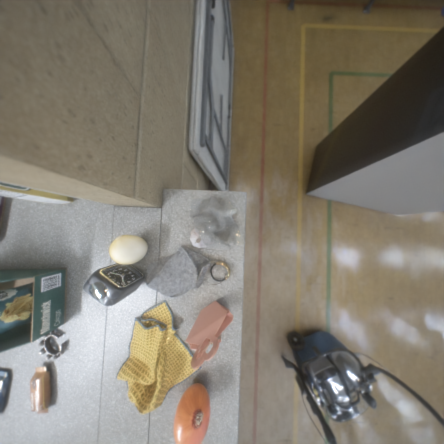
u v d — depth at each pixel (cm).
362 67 128.9
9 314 25.1
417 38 130.2
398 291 121.3
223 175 97.4
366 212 123.8
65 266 31.5
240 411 117.1
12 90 9.7
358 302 120.8
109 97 17.3
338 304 120.7
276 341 119.4
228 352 30.9
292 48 129.4
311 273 121.7
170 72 34.1
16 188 23.3
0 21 9.0
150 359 28.5
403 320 120.4
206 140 59.4
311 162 125.4
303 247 122.5
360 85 128.3
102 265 31.5
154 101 27.5
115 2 17.7
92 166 15.5
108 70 17.1
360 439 116.6
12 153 9.9
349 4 131.1
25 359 30.7
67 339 30.9
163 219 32.0
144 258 31.6
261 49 129.3
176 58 37.4
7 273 28.1
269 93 127.7
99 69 15.9
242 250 31.7
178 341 30.7
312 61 129.0
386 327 120.1
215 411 30.4
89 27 14.6
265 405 117.4
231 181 124.5
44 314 27.4
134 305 31.2
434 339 119.8
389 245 122.8
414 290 121.4
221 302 31.3
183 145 46.6
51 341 30.9
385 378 118.5
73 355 30.8
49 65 11.5
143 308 31.2
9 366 30.6
